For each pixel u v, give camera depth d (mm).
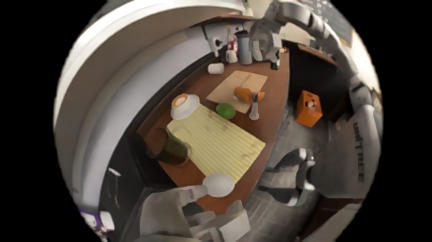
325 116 966
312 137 924
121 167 212
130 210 115
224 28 562
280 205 642
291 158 416
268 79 430
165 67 396
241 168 243
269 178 871
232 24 600
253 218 647
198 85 545
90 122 135
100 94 159
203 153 297
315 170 190
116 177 190
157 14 53
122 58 137
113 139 268
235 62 631
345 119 472
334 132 718
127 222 82
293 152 419
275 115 308
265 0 320
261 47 786
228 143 296
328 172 116
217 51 634
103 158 212
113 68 137
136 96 330
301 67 811
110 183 176
